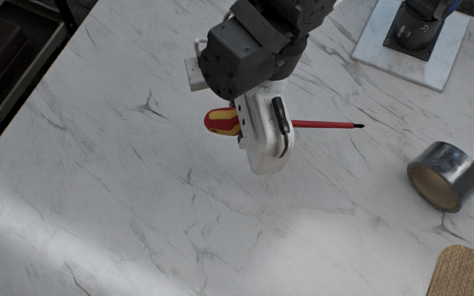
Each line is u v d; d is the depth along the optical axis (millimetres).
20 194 893
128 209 880
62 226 870
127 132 934
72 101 960
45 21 1815
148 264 844
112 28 1020
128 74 980
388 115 939
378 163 904
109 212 878
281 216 871
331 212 872
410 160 906
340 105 948
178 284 831
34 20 1817
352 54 978
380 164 904
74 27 1810
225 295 824
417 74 959
